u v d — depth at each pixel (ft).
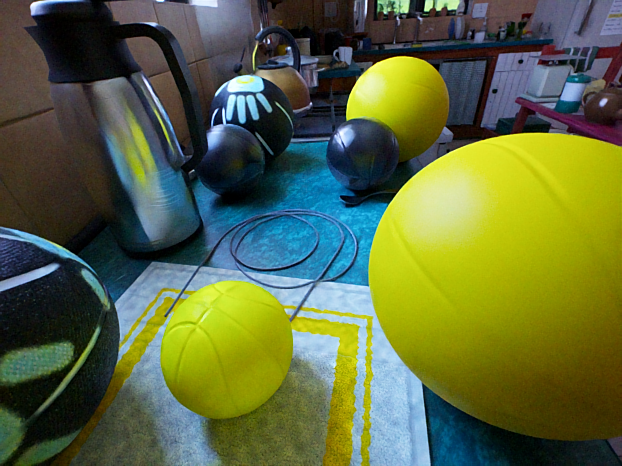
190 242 1.475
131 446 0.749
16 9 1.240
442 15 10.337
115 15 1.825
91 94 1.021
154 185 1.227
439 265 0.527
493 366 0.481
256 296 0.735
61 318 0.584
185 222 1.402
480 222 0.499
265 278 1.216
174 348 0.651
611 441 3.155
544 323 0.433
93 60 1.006
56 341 0.563
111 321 0.721
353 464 0.693
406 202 0.659
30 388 0.518
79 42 0.972
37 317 0.549
